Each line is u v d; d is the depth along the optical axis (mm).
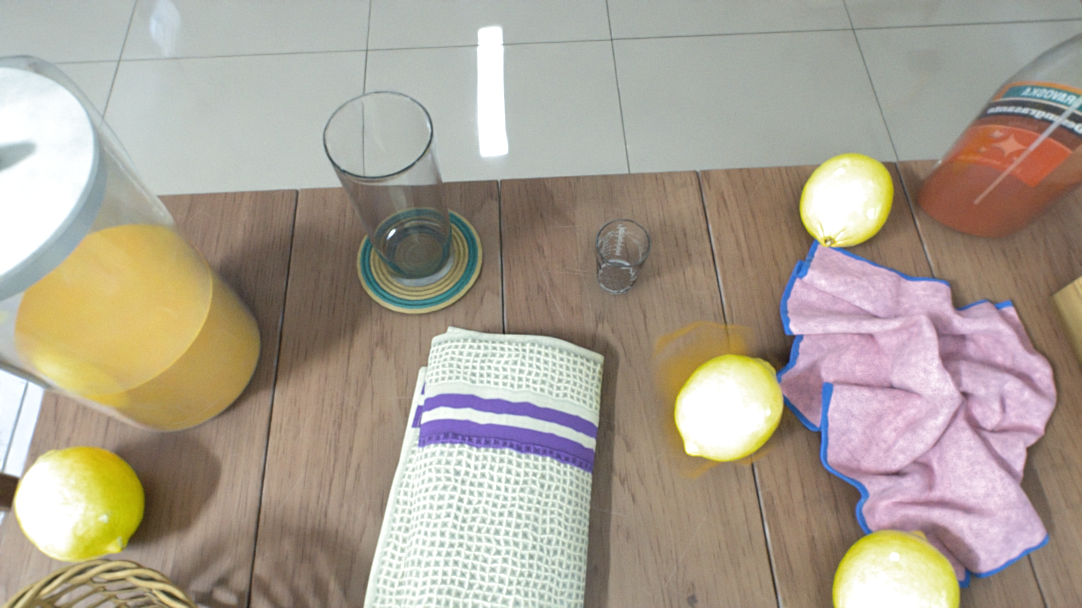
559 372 457
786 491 456
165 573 436
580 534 423
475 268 525
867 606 378
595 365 476
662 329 507
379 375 493
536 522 407
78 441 473
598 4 1708
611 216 550
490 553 394
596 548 441
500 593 384
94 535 400
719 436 418
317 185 1475
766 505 452
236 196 561
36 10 1709
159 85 1600
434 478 411
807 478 460
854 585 388
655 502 454
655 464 464
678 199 557
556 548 408
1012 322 500
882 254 534
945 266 529
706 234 543
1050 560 437
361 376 493
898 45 1642
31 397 1273
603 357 484
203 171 1493
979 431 455
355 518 450
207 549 442
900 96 1574
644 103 1569
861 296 505
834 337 484
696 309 514
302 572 436
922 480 441
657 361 497
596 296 520
